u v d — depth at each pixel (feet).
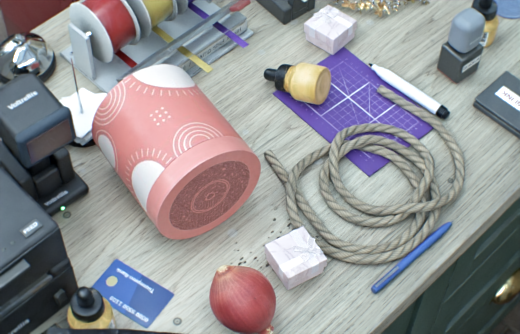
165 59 4.252
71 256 3.653
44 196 3.747
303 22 4.433
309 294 3.572
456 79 4.188
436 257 3.677
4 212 3.200
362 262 3.627
